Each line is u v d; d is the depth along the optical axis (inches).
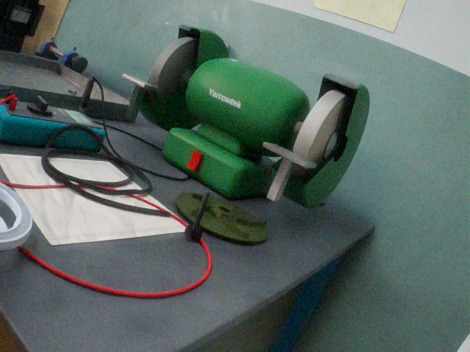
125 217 13.23
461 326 26.54
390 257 29.37
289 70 33.21
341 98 19.13
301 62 32.74
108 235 11.42
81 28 47.03
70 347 6.26
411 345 28.26
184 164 21.75
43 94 20.19
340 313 31.00
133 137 24.73
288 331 30.44
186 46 23.41
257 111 20.24
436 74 27.87
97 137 17.53
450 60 27.34
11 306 6.23
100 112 25.33
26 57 30.61
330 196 31.58
